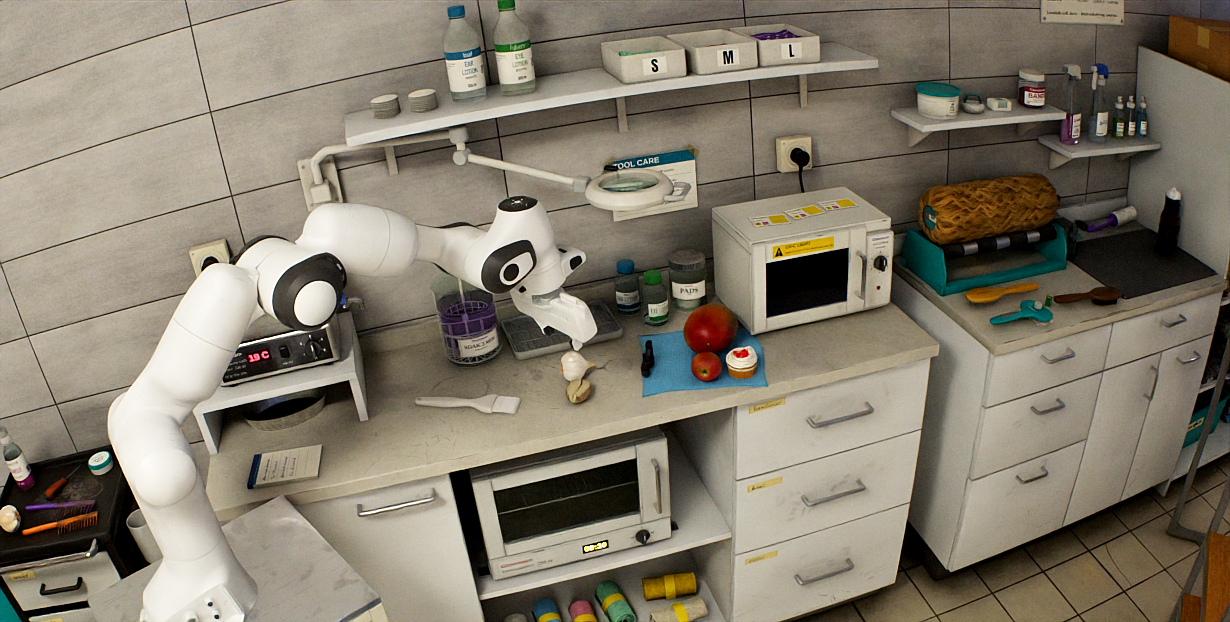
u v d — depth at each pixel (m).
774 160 2.092
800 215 1.924
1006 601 2.259
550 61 1.867
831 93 2.025
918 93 1.991
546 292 1.628
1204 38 1.822
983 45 2.021
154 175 1.807
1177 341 2.040
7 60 1.584
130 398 1.260
